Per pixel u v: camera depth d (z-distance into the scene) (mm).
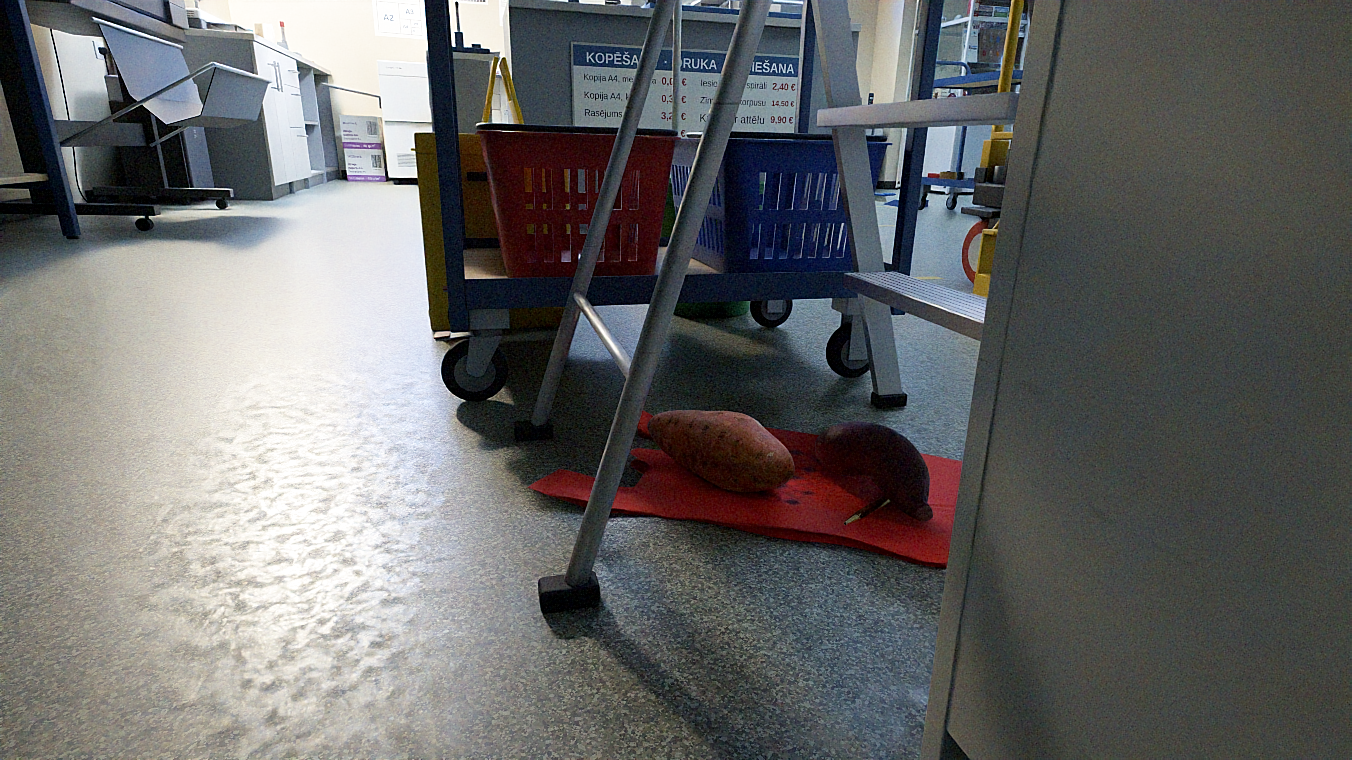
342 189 5533
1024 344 355
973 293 1996
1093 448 319
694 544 766
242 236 2911
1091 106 310
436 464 938
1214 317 264
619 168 930
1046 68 331
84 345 1409
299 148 5140
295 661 584
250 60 4229
